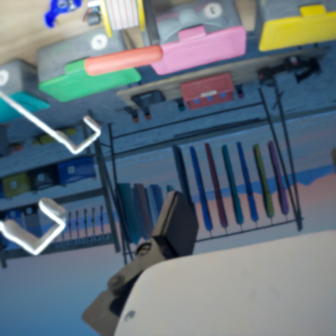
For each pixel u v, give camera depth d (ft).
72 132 12.625
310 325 0.267
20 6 1.584
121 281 0.527
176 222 0.596
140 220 11.209
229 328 0.305
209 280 0.381
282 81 12.293
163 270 0.444
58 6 1.619
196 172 11.160
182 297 0.376
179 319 0.347
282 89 13.489
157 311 0.376
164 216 0.584
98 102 10.704
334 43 8.912
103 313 0.493
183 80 6.140
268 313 0.300
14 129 11.295
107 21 1.318
